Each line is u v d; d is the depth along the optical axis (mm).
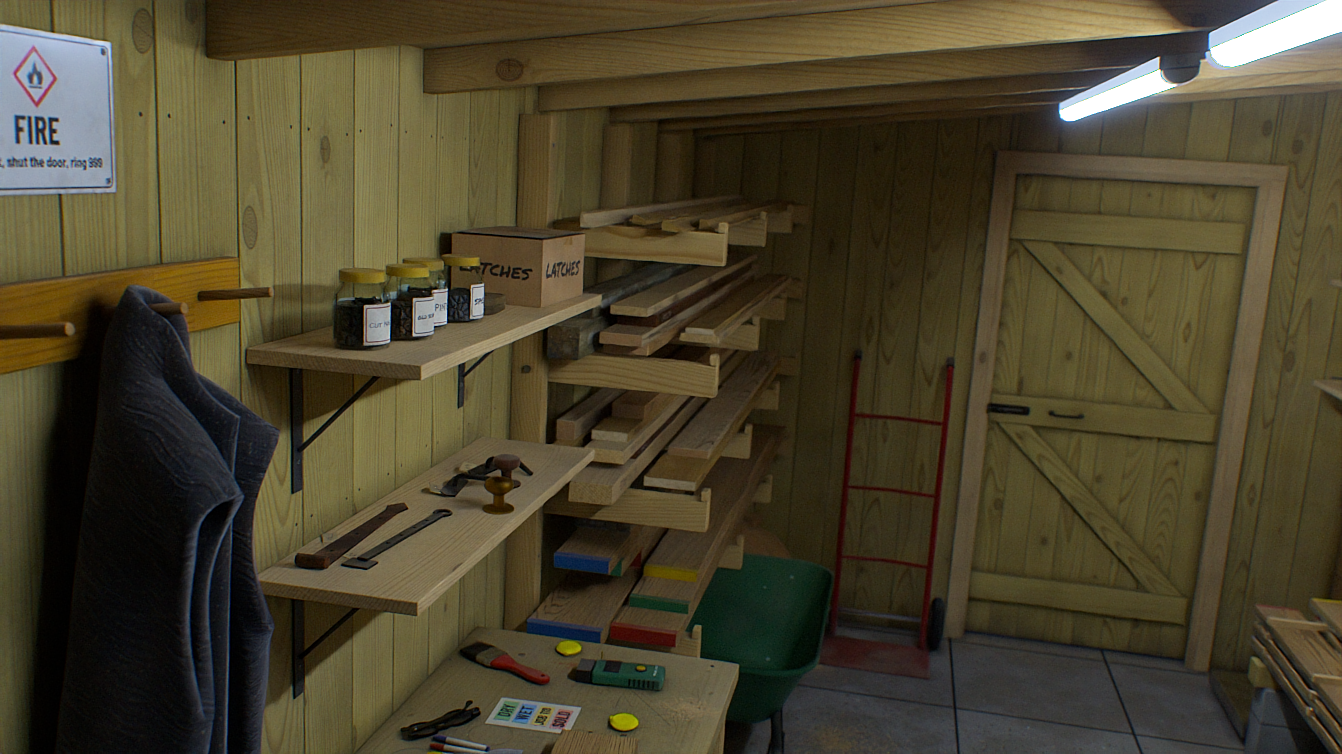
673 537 2945
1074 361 4390
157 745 1109
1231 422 4258
